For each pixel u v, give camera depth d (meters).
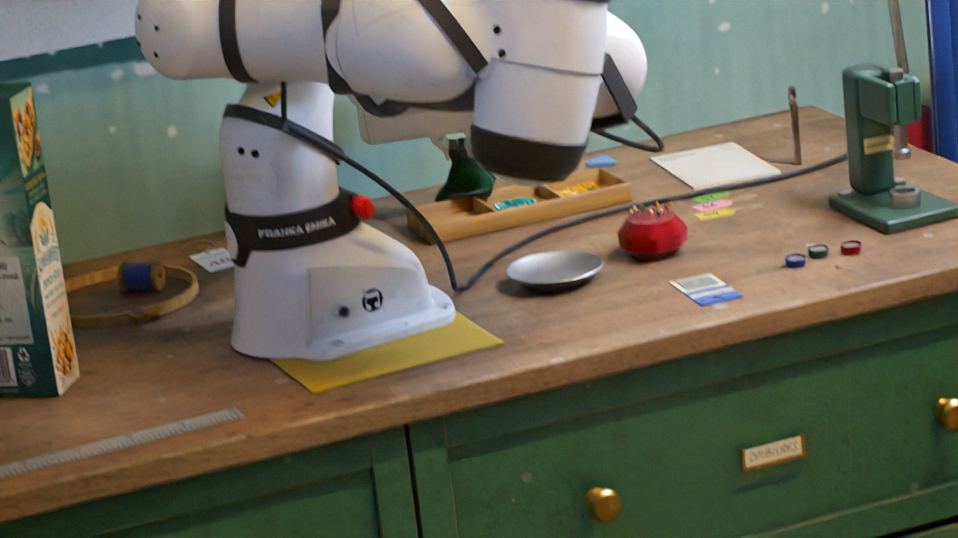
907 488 2.689
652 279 2.681
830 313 2.578
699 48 3.194
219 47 2.445
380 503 2.472
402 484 2.475
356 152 3.069
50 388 2.542
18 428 2.474
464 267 2.790
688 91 3.203
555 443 2.532
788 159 3.041
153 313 2.735
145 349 2.652
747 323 2.547
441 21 2.302
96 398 2.529
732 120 3.234
